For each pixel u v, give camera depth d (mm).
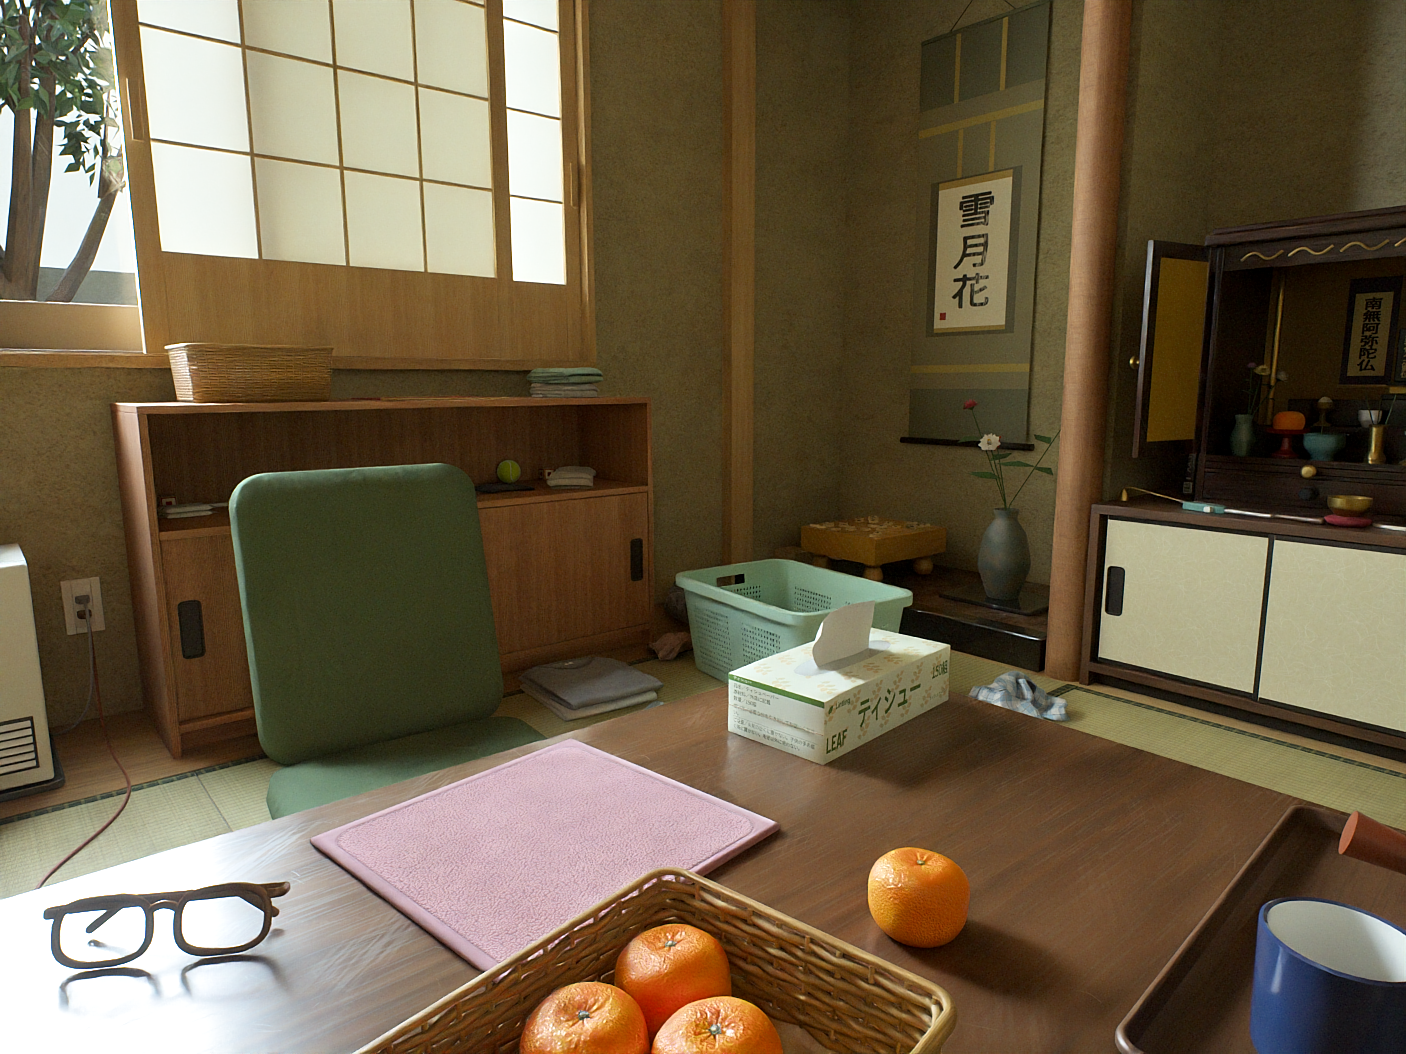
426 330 2319
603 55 2602
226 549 1793
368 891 600
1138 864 630
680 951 456
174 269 1939
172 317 1948
